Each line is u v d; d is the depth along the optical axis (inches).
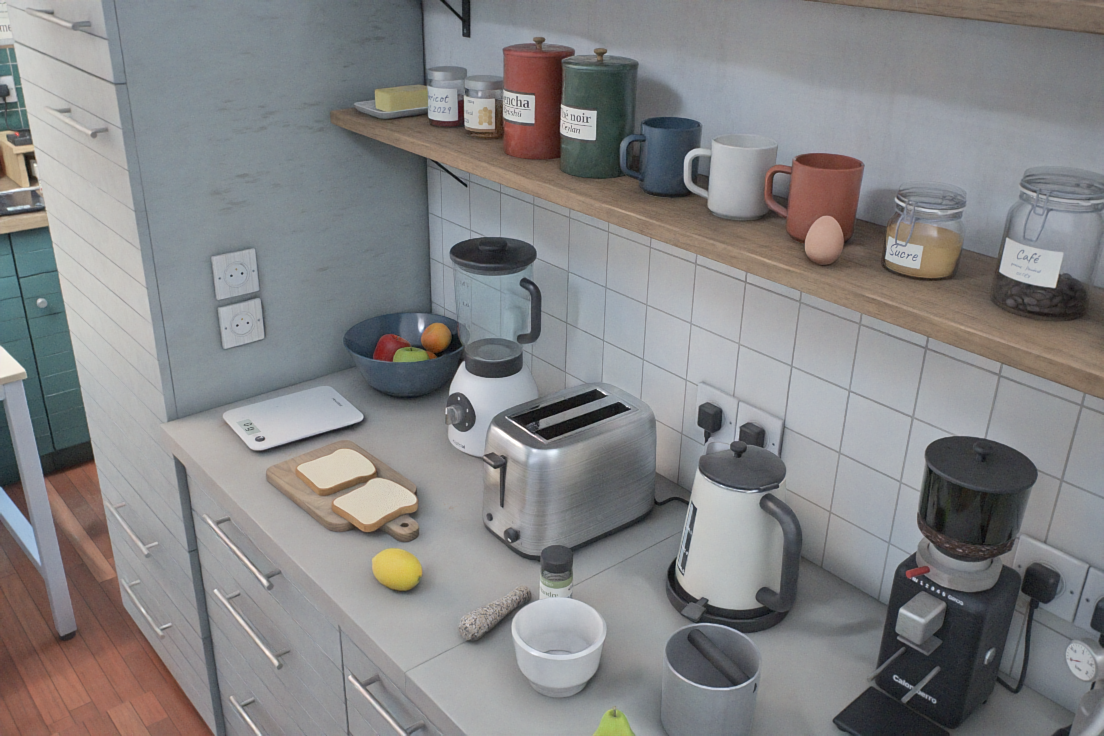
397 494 65.25
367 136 71.84
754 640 55.12
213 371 77.00
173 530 82.64
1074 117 43.63
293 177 75.87
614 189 57.16
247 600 74.56
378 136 70.55
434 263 85.97
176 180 70.31
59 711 97.24
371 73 77.12
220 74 69.81
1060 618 49.85
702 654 49.06
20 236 121.55
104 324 82.64
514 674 52.39
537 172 60.18
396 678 53.42
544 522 59.72
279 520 64.50
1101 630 46.94
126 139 67.32
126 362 80.51
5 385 93.56
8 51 133.90
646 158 55.28
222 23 68.74
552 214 72.12
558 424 61.19
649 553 62.11
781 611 53.70
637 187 57.64
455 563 60.81
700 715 46.69
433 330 81.39
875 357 54.24
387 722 55.77
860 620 56.81
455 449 73.00
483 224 78.97
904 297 42.89
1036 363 38.18
